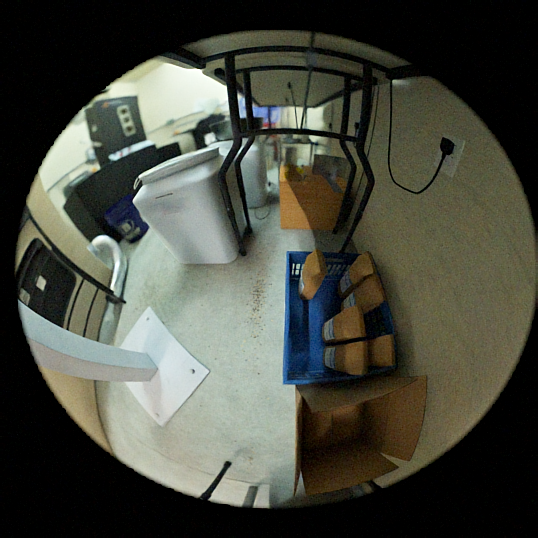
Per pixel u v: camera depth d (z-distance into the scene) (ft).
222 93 2.763
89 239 2.169
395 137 0.753
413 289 1.027
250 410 1.040
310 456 0.472
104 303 1.632
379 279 1.177
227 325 1.672
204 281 2.051
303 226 2.604
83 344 0.380
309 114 3.645
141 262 2.340
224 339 1.566
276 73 0.483
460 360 0.302
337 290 1.895
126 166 2.096
